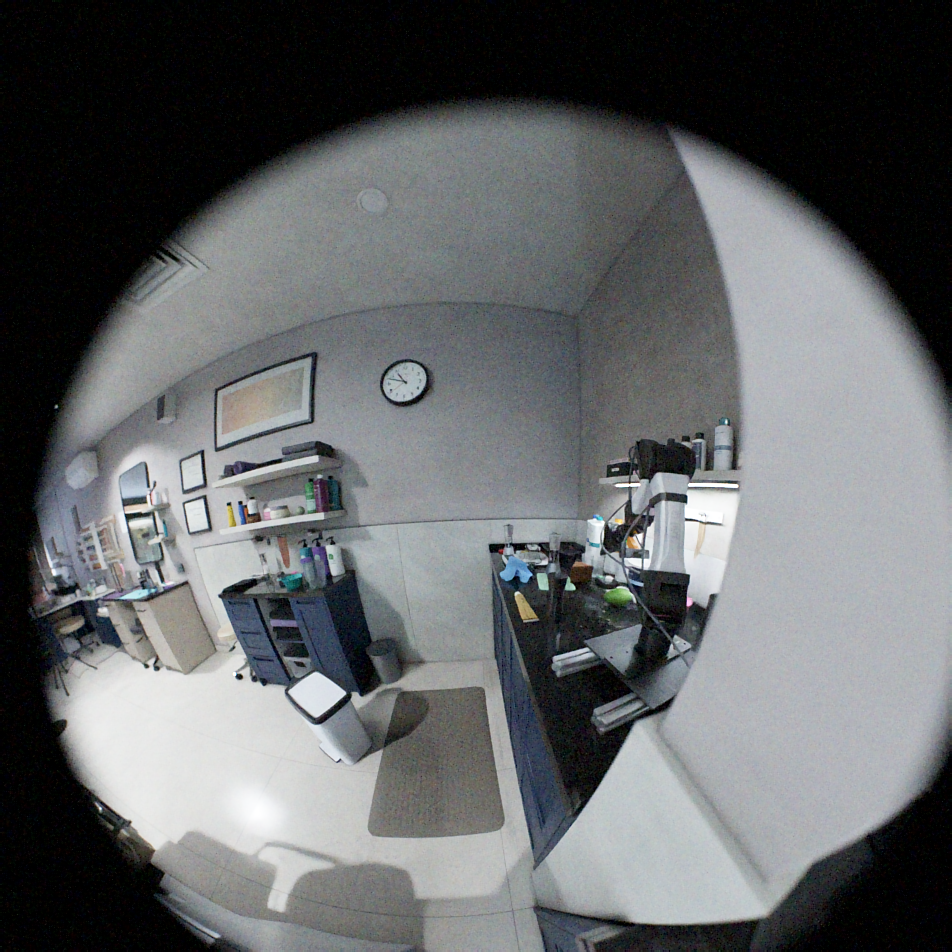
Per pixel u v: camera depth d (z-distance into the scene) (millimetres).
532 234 463
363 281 613
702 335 391
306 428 1031
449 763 916
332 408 1030
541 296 880
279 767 676
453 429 1215
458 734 1089
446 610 1564
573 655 415
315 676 909
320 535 1254
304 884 271
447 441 1233
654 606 351
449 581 1502
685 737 89
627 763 122
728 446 400
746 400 52
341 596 1191
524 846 564
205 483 917
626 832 104
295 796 578
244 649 1020
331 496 1129
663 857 66
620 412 903
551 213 349
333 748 761
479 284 785
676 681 313
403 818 629
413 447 1211
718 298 283
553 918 167
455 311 945
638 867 80
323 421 1044
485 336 1037
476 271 688
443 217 356
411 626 1562
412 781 802
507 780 851
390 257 512
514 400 1207
